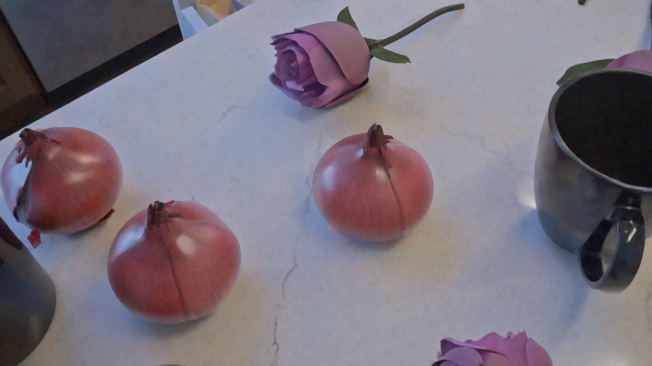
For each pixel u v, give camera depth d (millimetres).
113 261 325
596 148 374
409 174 345
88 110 461
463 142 429
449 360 282
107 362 339
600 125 362
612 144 369
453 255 373
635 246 280
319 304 356
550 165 316
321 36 408
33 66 1554
